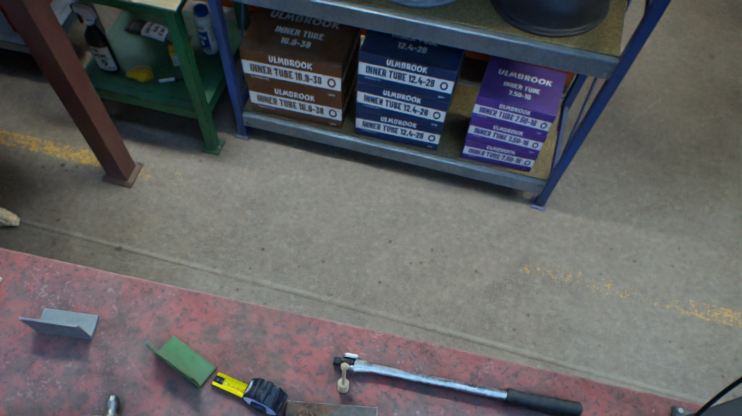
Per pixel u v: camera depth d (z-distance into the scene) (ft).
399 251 6.213
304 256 6.189
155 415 2.510
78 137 6.827
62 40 4.857
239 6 6.318
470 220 6.370
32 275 2.779
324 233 6.301
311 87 5.863
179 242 6.260
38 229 6.329
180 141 6.801
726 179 6.592
